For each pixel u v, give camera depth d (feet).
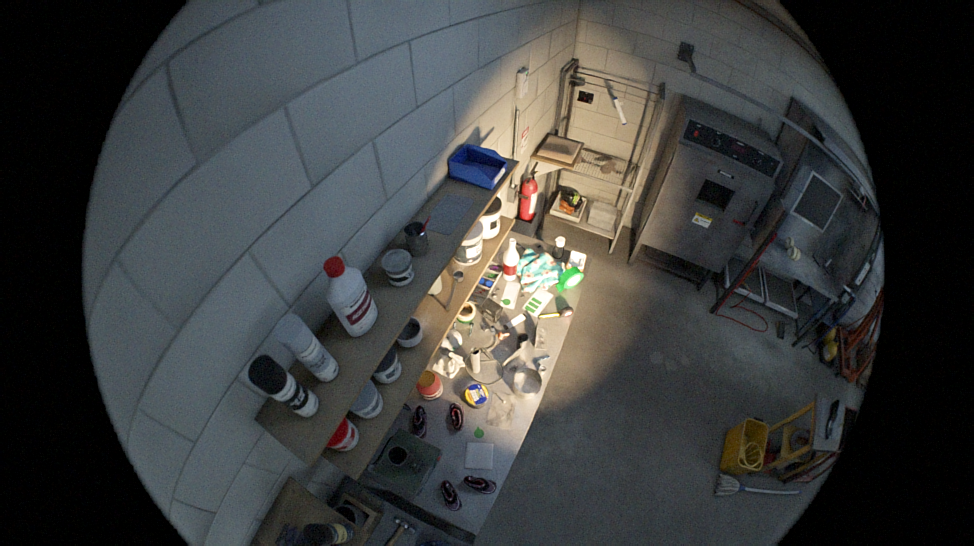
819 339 7.573
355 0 1.685
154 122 0.892
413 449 3.977
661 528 5.358
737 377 7.553
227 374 1.834
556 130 8.220
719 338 8.381
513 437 4.358
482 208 3.656
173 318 1.345
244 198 1.642
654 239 8.709
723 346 8.206
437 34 2.664
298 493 2.627
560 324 5.505
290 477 2.727
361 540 2.397
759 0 3.047
